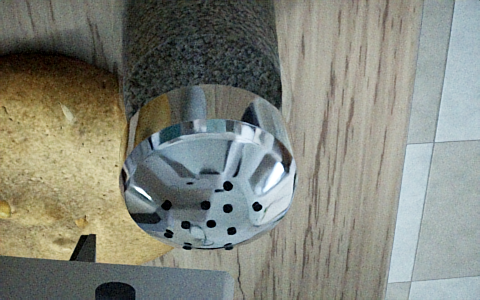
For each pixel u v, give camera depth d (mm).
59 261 158
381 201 305
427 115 1290
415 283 1535
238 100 179
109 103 258
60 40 254
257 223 180
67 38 254
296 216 307
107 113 259
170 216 177
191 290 151
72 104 255
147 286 151
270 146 176
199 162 172
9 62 249
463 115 1294
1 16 248
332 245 317
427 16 1179
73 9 248
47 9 247
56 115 256
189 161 172
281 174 178
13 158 263
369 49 263
